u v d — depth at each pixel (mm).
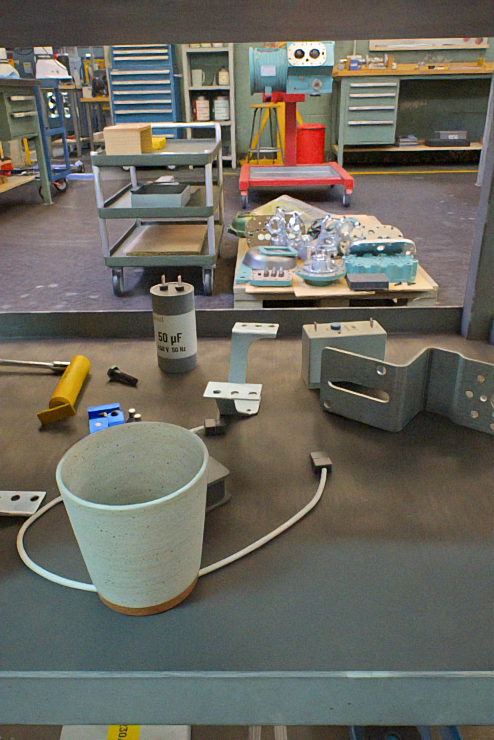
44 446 507
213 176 5616
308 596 352
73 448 343
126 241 2587
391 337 713
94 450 356
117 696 276
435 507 424
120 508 292
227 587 359
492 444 497
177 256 2258
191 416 549
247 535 401
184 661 313
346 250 2066
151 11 346
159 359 636
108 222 3713
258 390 478
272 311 716
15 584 365
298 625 333
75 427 535
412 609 342
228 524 411
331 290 1908
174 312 603
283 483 453
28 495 440
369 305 2210
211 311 717
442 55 5949
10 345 712
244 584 361
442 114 6192
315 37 543
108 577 324
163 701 277
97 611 344
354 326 594
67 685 273
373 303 2230
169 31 463
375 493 440
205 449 338
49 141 7543
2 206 4317
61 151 8344
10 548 394
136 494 380
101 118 8017
